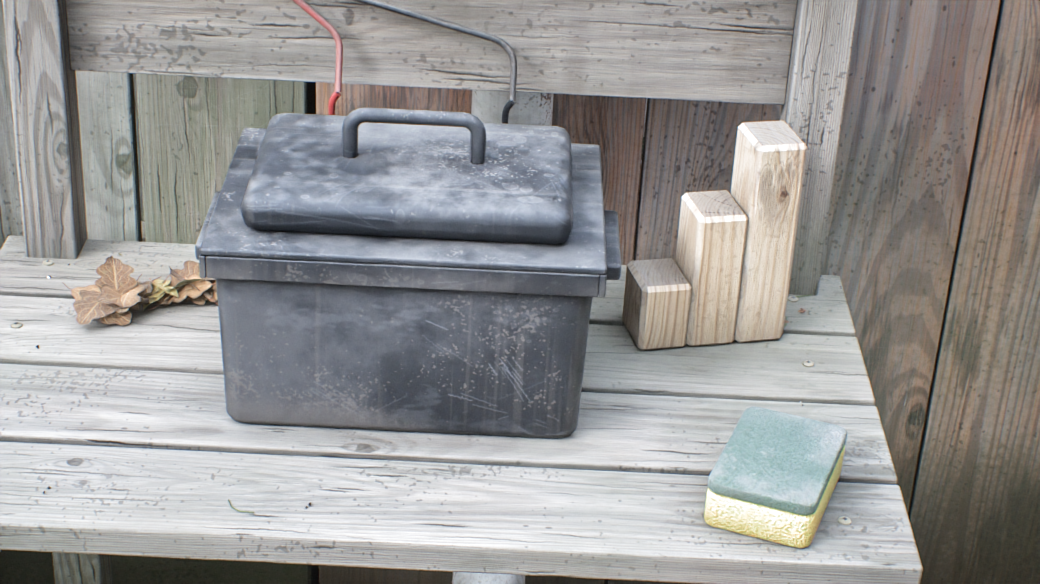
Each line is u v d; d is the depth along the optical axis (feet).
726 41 4.263
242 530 3.574
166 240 5.465
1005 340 5.554
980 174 5.297
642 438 3.916
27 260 4.488
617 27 4.253
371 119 3.819
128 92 5.241
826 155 4.322
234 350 3.794
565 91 4.332
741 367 4.188
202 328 4.239
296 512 3.633
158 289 4.299
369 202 3.693
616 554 3.564
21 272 4.434
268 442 3.843
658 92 4.327
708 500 3.627
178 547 3.580
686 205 4.180
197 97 5.245
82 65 4.330
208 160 5.338
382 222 3.692
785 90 4.318
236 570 6.033
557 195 3.749
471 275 3.666
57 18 4.208
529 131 4.021
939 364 5.601
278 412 3.867
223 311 3.756
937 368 5.611
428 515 3.643
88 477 3.707
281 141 3.921
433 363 3.796
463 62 4.303
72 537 3.574
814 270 4.467
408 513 3.646
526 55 4.291
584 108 5.230
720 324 4.235
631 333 4.267
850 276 5.467
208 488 3.691
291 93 5.232
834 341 4.309
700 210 4.129
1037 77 5.152
